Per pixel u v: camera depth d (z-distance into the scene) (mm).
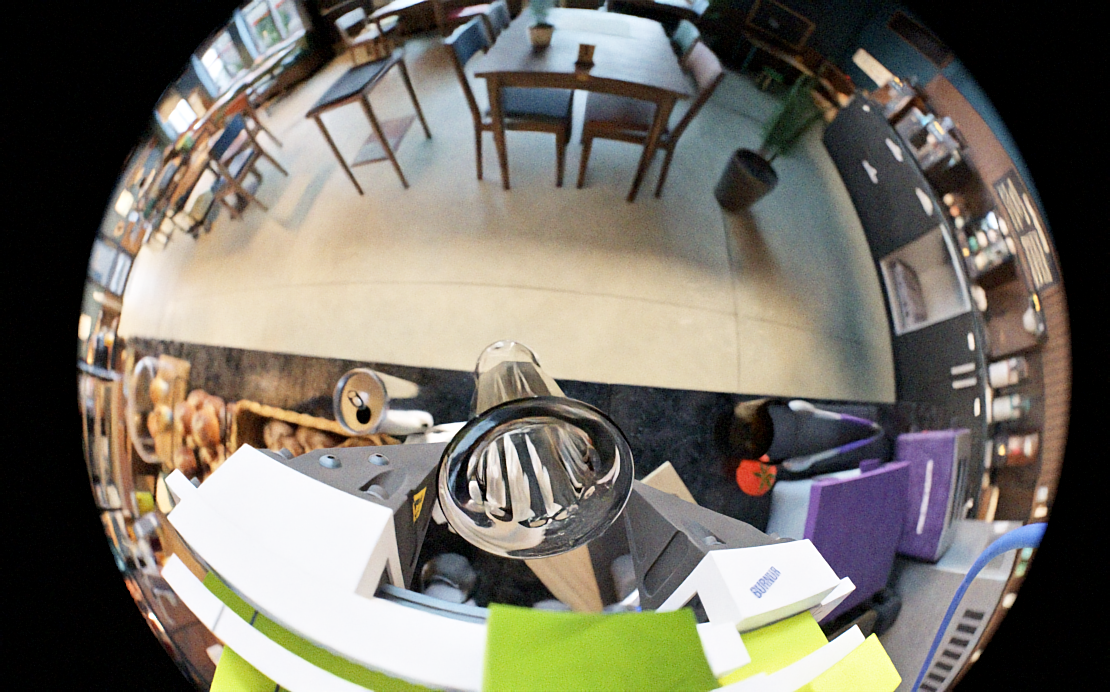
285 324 1210
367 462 67
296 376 354
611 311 1366
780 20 1208
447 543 342
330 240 1310
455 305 1310
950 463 246
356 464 63
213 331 1127
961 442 243
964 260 761
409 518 63
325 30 1154
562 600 332
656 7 1201
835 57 1309
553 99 1034
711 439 394
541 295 1350
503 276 1351
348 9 999
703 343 1381
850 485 284
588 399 389
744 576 52
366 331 1253
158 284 1029
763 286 1475
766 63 1994
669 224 1479
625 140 1122
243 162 885
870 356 1504
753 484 348
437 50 1731
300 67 1354
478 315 1311
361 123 1484
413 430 298
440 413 353
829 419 405
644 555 88
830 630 345
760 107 1896
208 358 329
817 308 1500
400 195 1386
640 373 1331
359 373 223
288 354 357
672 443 389
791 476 395
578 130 1559
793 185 1688
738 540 70
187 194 720
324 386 358
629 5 1514
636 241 1440
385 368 372
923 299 1407
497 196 1423
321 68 1710
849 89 1490
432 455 91
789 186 1677
